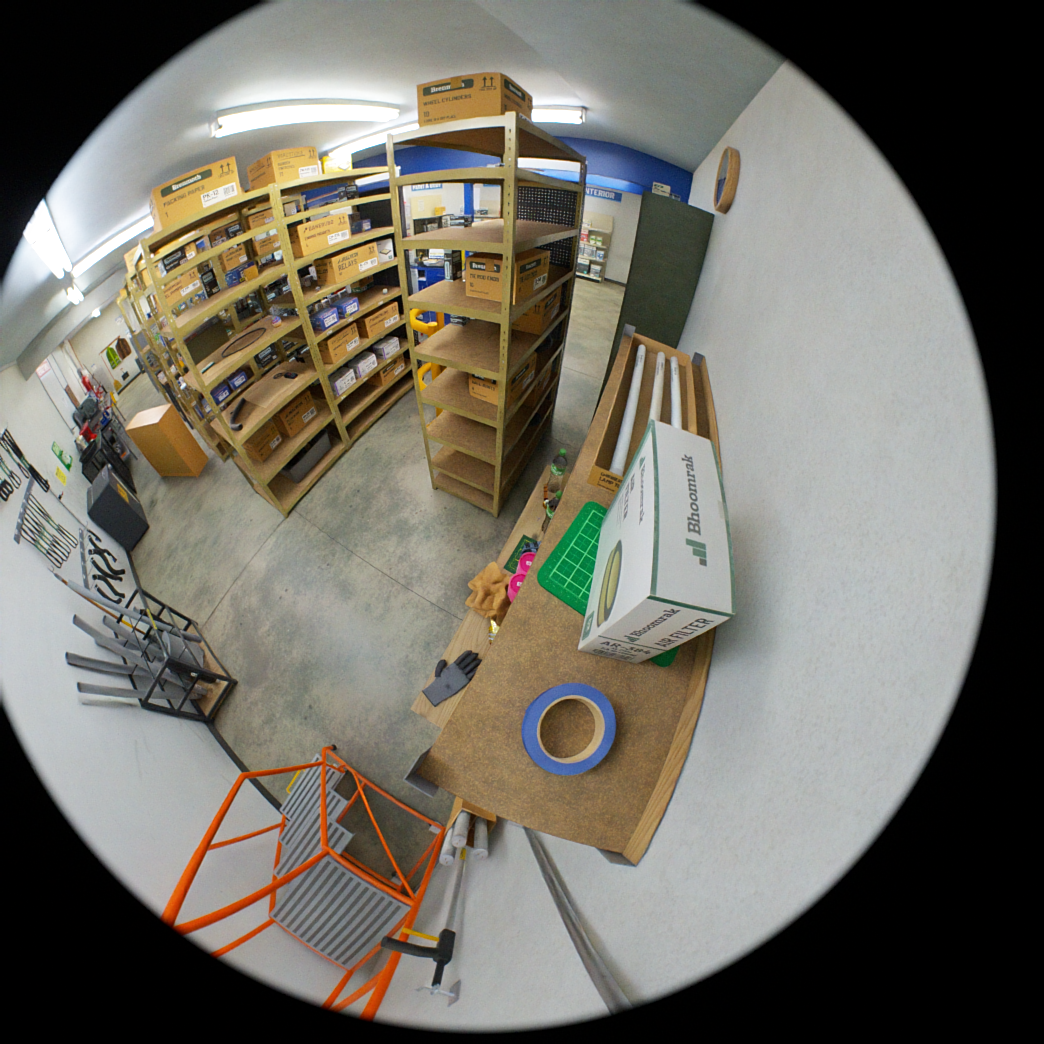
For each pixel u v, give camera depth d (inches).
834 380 7.25
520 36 11.20
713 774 6.88
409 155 94.22
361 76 19.26
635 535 11.10
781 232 10.74
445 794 51.15
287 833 29.01
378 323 102.77
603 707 11.77
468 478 91.22
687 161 46.43
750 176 13.98
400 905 15.30
